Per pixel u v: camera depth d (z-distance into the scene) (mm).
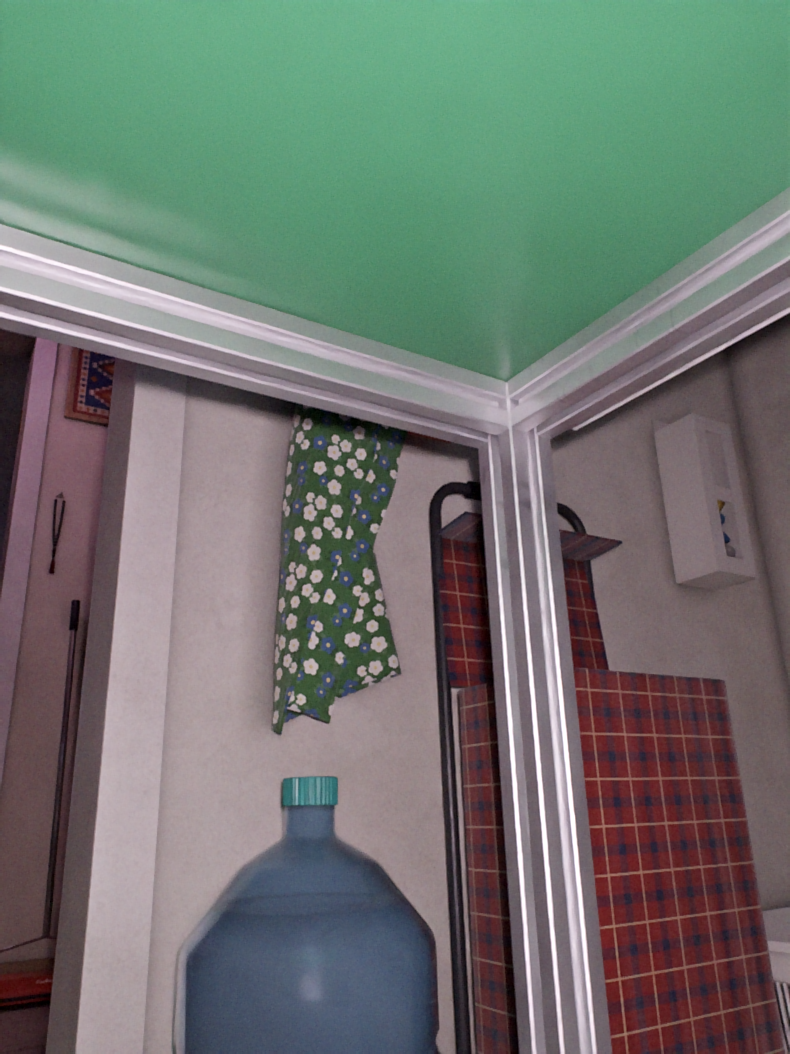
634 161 480
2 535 5875
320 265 563
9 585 2580
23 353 2969
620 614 1482
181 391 1143
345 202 506
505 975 932
